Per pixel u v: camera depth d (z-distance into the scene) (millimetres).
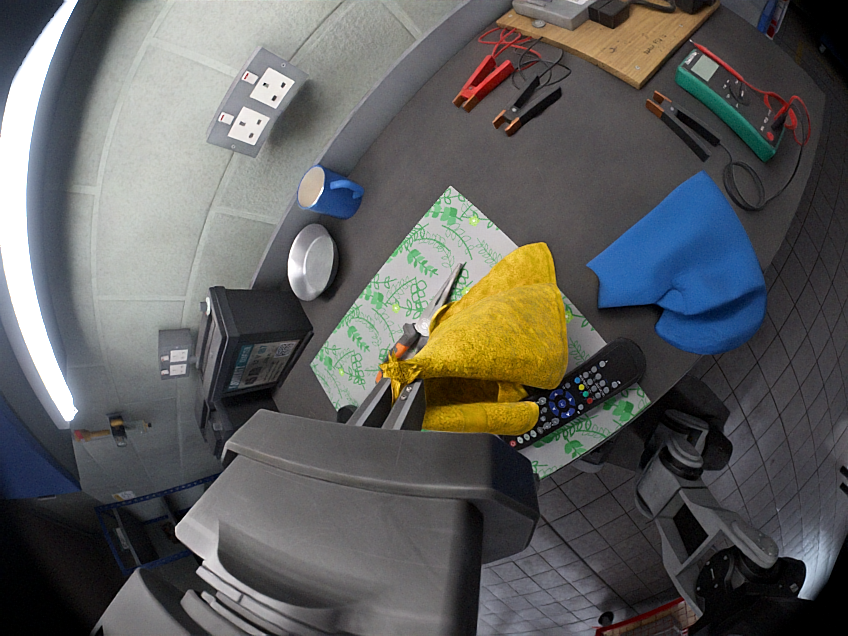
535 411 178
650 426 794
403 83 391
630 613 714
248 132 274
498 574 1216
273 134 339
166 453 707
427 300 413
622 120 269
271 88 245
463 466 66
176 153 238
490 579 1238
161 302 379
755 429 604
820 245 363
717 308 218
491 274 352
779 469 441
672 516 336
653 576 731
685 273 236
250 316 432
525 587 1120
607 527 952
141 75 111
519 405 180
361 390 478
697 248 224
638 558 819
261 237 481
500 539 63
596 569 930
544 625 998
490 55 328
